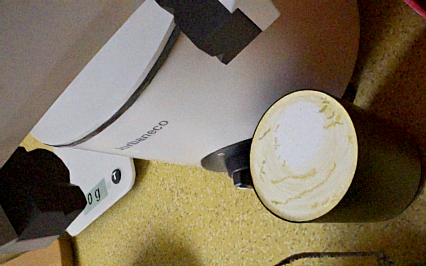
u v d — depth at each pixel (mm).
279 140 298
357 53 368
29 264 706
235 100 307
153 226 536
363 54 380
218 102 301
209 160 376
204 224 480
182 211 506
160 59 254
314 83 338
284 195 290
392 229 341
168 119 298
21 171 94
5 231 90
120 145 321
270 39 293
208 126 320
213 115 310
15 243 92
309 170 280
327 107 277
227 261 451
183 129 314
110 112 273
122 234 576
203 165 386
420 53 344
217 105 303
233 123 327
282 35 299
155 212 537
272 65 304
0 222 91
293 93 295
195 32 80
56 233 102
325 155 273
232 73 289
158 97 276
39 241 99
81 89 287
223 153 366
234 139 347
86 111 287
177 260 500
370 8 380
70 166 654
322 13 323
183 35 256
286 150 293
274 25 292
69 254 648
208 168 395
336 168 267
